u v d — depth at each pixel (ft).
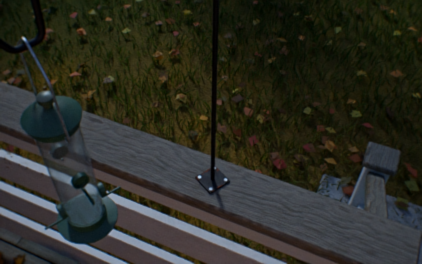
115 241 5.043
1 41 1.743
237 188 3.447
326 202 3.374
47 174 4.619
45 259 6.438
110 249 5.274
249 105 11.110
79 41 12.717
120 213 4.492
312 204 3.360
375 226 3.242
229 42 12.910
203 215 3.833
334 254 3.097
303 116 10.505
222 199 3.376
